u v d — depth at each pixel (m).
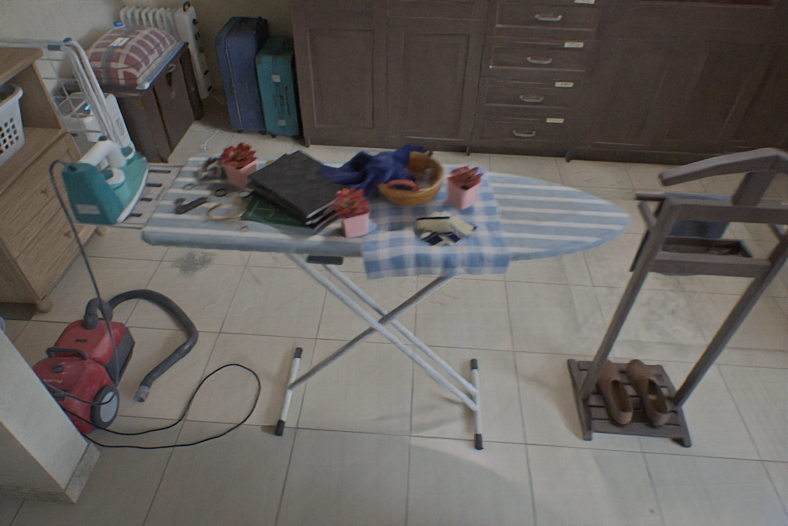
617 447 1.835
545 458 1.801
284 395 1.964
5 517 1.629
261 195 1.343
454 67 2.833
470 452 1.812
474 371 2.027
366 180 1.278
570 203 1.364
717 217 1.340
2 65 1.922
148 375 1.971
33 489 1.613
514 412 1.929
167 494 1.689
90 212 1.233
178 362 2.065
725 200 1.467
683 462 1.799
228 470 1.750
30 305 2.267
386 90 2.946
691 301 2.355
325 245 1.227
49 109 2.188
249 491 1.701
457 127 3.079
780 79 2.805
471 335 2.190
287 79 3.018
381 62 2.840
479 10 2.629
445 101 2.968
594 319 2.267
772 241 2.675
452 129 3.087
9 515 1.634
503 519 1.651
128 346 2.014
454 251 1.215
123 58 2.712
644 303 2.341
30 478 1.576
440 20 2.674
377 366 2.067
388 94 2.961
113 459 1.771
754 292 1.502
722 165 1.233
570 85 2.857
